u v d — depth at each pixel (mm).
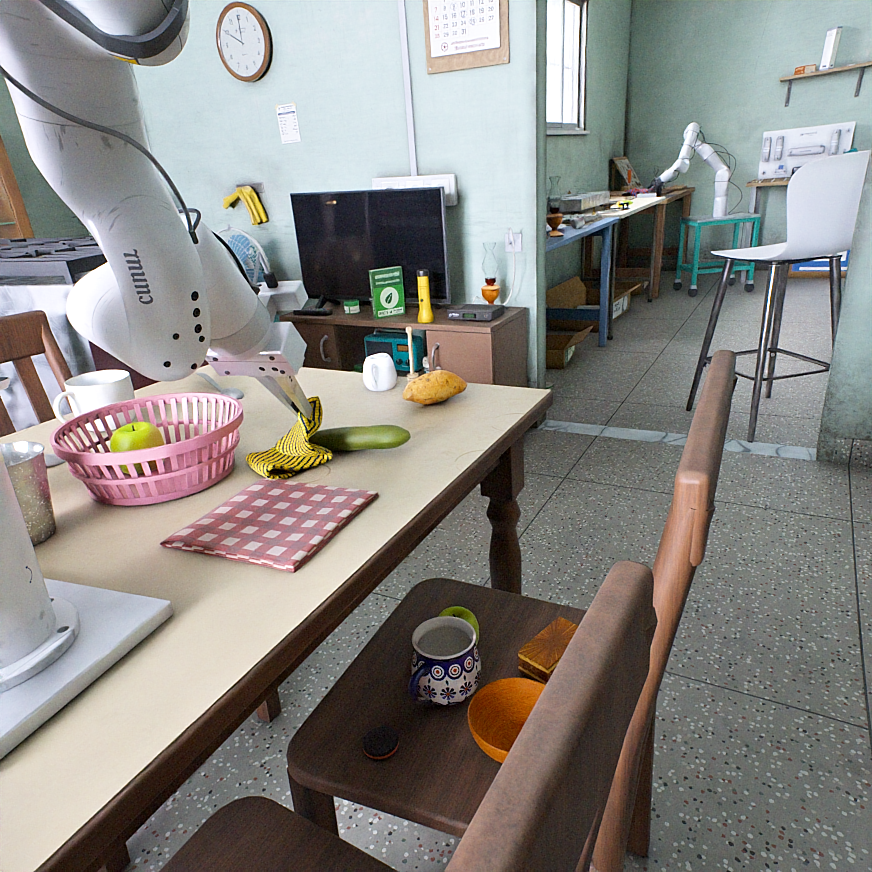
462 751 845
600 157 5815
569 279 5490
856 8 5441
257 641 576
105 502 838
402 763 834
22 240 2031
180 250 573
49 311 1467
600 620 367
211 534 734
